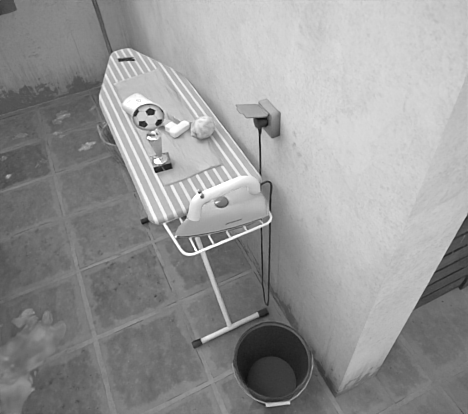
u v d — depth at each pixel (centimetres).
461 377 170.3
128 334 192.4
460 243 154.1
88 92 332.7
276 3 98.4
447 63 60.1
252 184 115.3
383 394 167.9
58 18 290.7
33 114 316.8
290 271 162.3
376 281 102.4
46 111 318.4
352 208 100.3
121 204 247.8
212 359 182.1
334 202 107.8
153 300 203.4
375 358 151.3
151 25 232.4
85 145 287.5
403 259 95.7
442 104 63.6
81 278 214.8
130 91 169.1
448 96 62.0
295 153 118.9
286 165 128.0
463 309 189.9
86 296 207.5
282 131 121.7
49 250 228.3
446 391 167.1
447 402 164.4
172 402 171.3
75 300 206.2
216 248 221.8
